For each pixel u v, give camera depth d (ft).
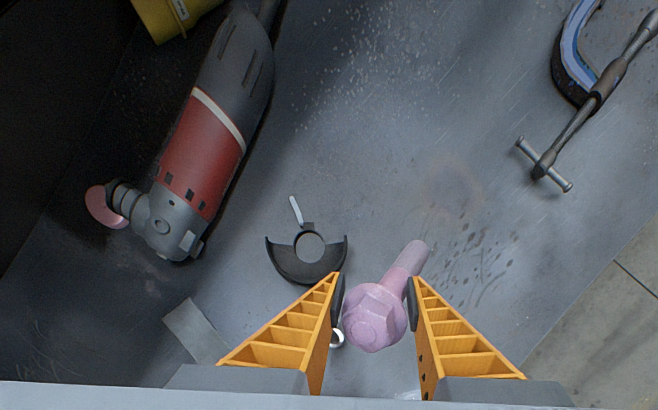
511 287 1.487
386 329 0.326
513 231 1.447
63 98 1.288
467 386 0.188
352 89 1.354
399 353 1.533
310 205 1.420
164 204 1.215
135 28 1.327
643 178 1.424
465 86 1.358
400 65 1.344
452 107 1.368
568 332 4.408
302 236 1.441
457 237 1.448
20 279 1.466
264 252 1.450
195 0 1.243
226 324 1.501
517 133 1.386
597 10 1.333
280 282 1.473
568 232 1.451
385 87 1.354
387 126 1.375
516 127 1.383
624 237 1.459
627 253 4.251
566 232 1.451
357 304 0.325
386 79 1.350
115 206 1.214
